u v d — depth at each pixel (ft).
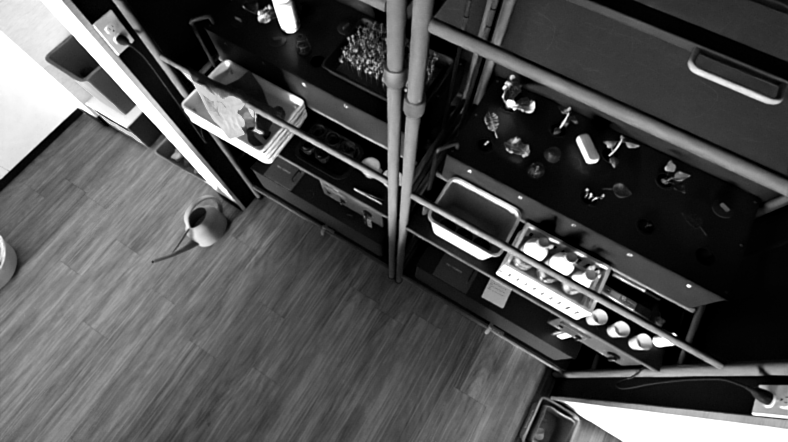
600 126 4.198
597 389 5.307
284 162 6.748
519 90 4.175
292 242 7.650
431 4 1.896
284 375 6.806
